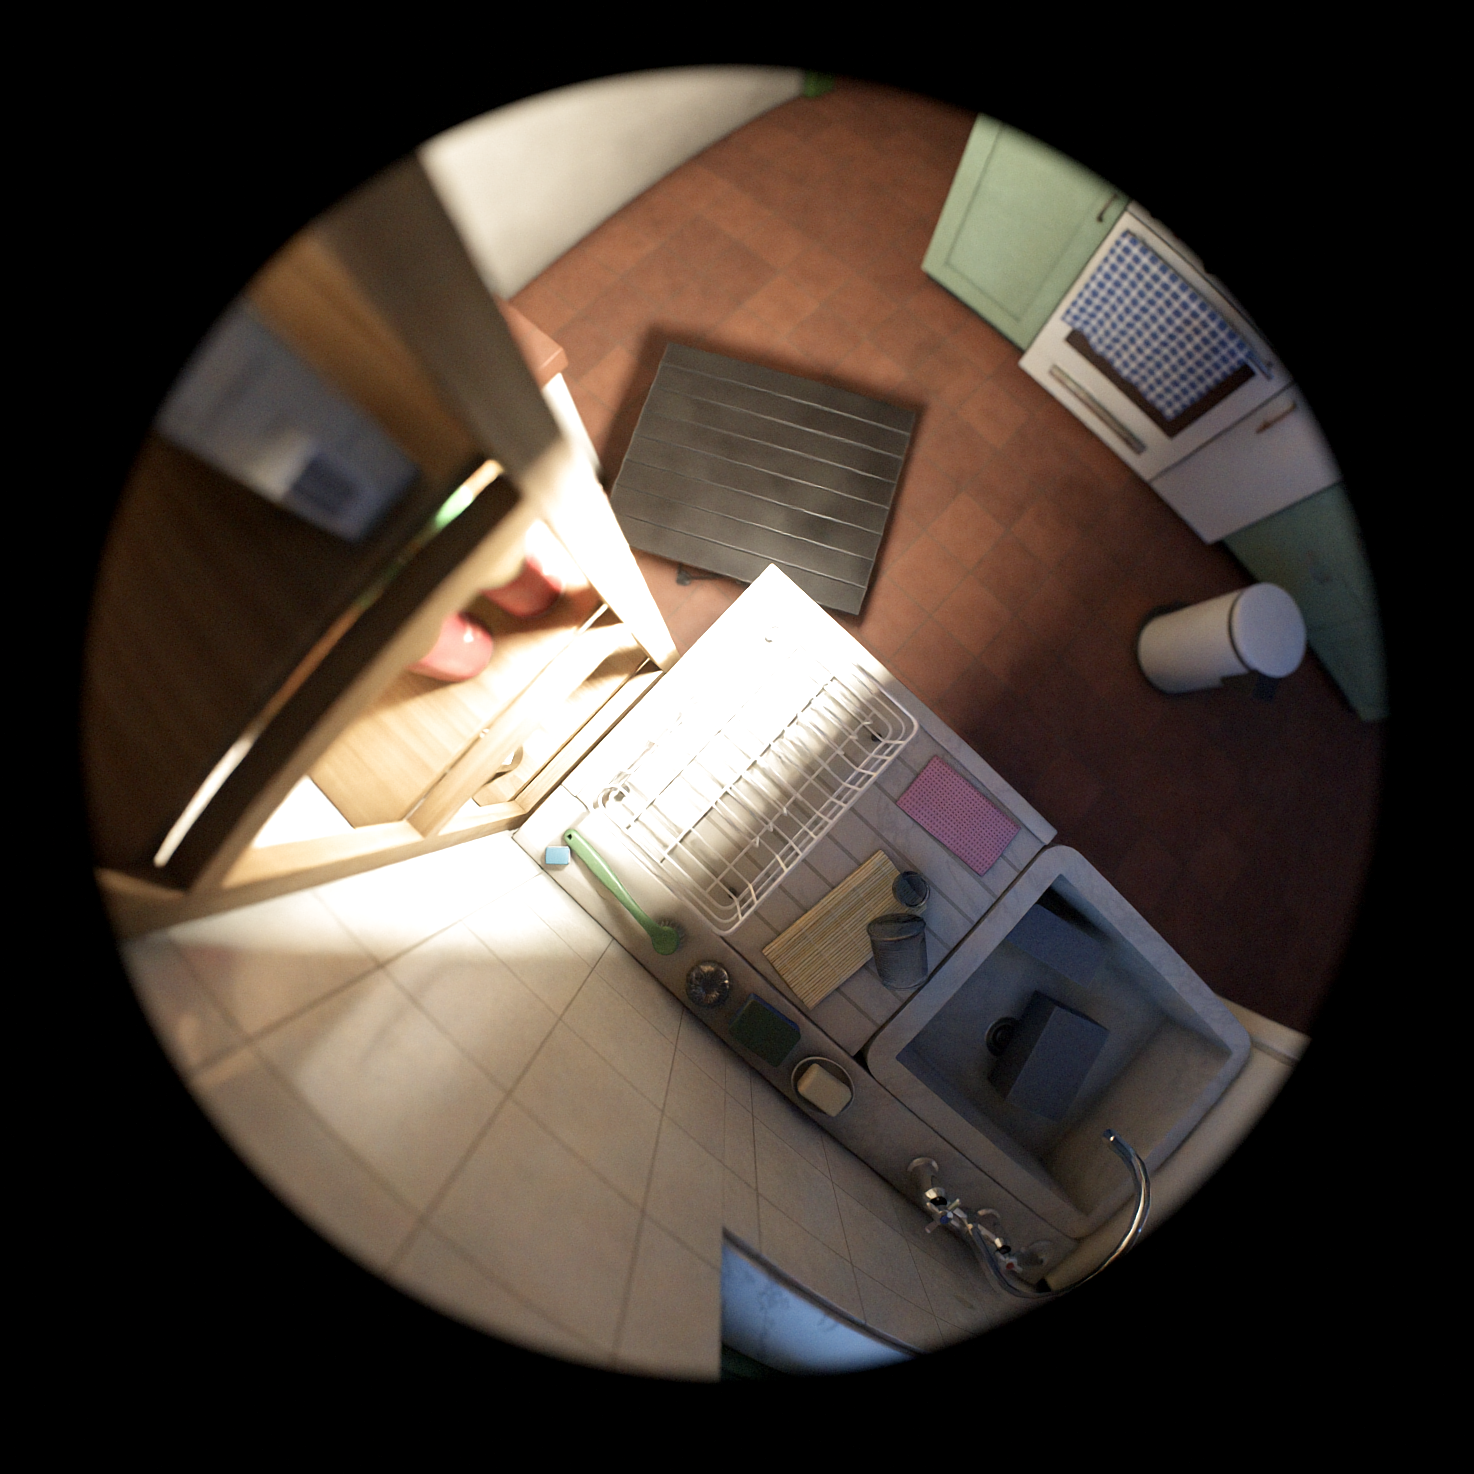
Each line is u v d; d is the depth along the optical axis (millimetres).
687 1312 361
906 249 1882
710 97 1691
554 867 873
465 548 314
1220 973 1718
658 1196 461
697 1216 473
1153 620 1771
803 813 887
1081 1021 974
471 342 205
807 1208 614
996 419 1838
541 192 1604
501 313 205
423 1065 394
